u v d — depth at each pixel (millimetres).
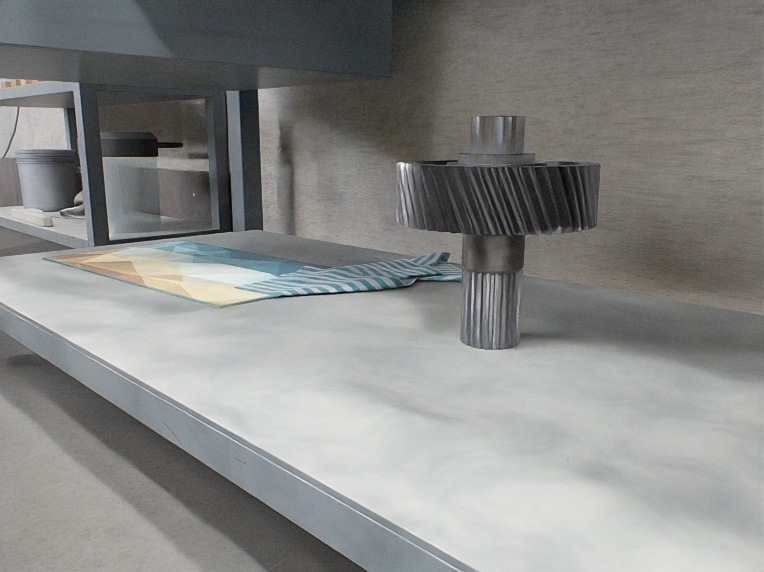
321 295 872
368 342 673
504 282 633
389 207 1303
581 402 521
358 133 1344
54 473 781
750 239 852
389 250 1321
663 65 908
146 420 572
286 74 1024
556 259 1061
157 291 894
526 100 1055
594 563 324
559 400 525
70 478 770
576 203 570
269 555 628
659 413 500
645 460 428
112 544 645
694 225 899
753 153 834
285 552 633
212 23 851
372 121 1310
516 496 385
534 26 1034
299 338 686
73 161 2055
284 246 1263
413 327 726
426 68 1195
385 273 964
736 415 497
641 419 490
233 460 474
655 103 920
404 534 354
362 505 376
